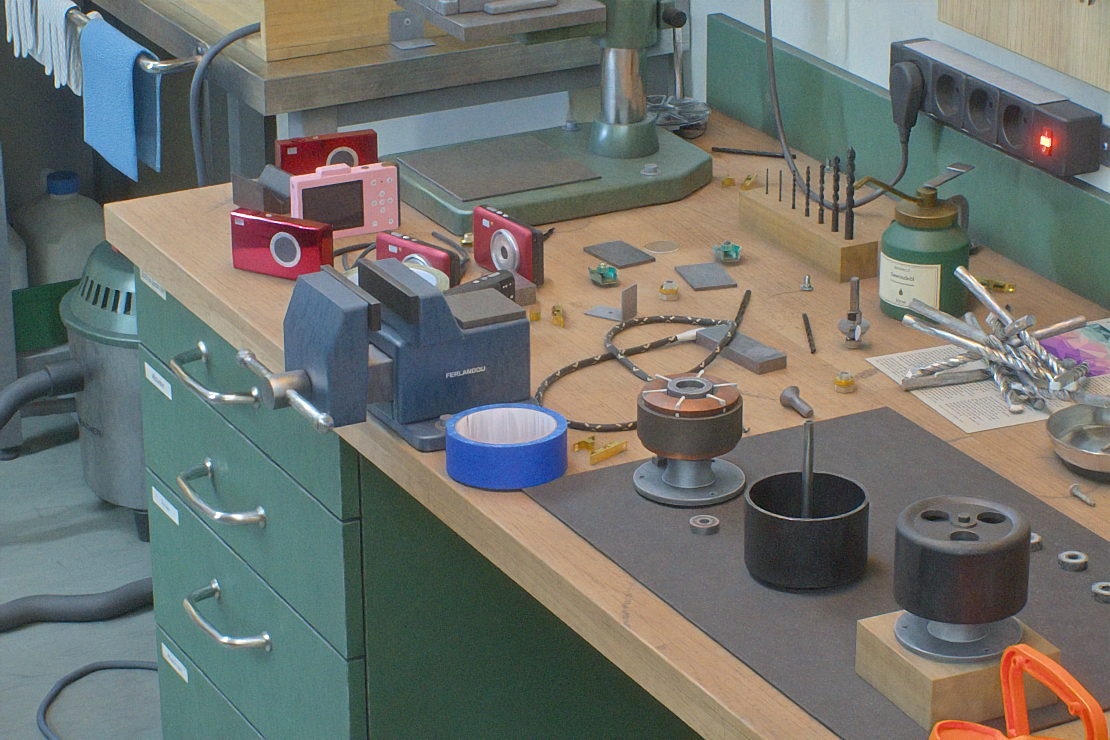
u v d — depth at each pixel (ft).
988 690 6.963
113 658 13.103
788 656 7.289
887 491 8.139
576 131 10.686
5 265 14.667
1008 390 8.684
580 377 8.900
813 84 10.596
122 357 13.796
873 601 7.549
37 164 16.968
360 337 8.273
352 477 9.136
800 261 9.760
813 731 6.974
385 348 8.451
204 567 10.321
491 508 8.087
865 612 7.495
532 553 7.850
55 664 13.054
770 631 7.408
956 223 9.271
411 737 9.525
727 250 9.740
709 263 9.712
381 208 10.018
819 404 8.704
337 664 9.406
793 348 9.091
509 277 9.134
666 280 9.615
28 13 12.064
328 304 8.296
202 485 10.191
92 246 15.841
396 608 9.347
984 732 6.708
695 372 8.888
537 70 11.149
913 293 9.228
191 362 10.072
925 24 10.040
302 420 9.298
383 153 14.033
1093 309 9.361
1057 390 8.374
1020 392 8.670
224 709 10.404
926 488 8.154
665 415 7.994
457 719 9.581
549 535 7.934
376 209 10.013
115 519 14.383
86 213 15.908
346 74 10.810
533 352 9.078
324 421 8.161
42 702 12.676
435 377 8.466
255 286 9.597
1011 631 7.064
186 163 16.306
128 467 14.018
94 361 13.894
